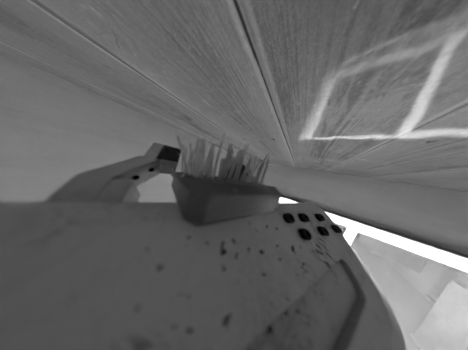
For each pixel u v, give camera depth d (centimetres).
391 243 63.1
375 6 6.2
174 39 10.4
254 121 23.3
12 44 16.1
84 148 35.8
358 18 6.8
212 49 10.5
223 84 14.7
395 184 60.3
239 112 21.0
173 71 14.4
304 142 28.8
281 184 98.9
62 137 32.1
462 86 9.1
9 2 10.4
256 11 7.4
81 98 32.2
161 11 8.5
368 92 11.4
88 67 17.5
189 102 21.4
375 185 64.6
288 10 7.1
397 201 58.9
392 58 8.3
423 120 13.4
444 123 13.1
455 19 6.1
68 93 30.5
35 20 11.6
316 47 8.6
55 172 33.3
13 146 27.5
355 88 11.3
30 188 31.2
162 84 17.7
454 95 9.9
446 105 10.9
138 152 46.8
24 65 25.3
